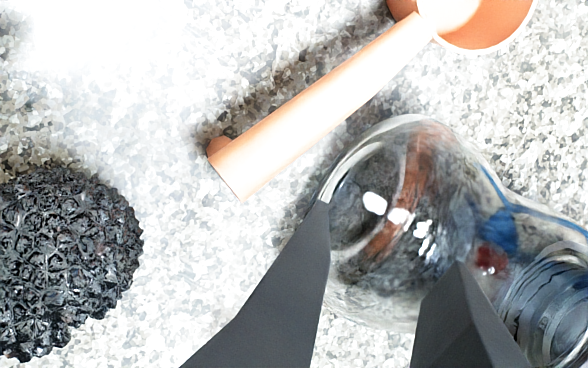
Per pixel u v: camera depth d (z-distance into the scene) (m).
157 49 0.300
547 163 0.359
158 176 0.310
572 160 0.363
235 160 0.286
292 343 0.114
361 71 0.291
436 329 0.148
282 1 0.310
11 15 0.284
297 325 0.117
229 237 0.323
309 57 0.318
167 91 0.304
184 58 0.304
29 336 0.268
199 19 0.303
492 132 0.348
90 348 0.315
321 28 0.317
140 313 0.318
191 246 0.319
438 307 0.150
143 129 0.305
